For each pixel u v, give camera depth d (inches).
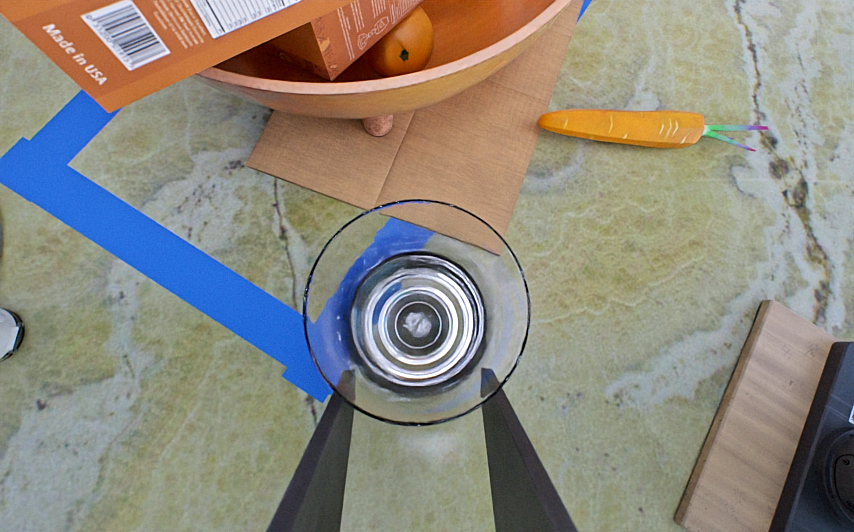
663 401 10.02
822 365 10.23
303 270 9.93
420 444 9.29
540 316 10.22
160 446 8.80
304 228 10.16
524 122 11.22
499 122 11.15
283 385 9.30
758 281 10.99
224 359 9.31
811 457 9.30
